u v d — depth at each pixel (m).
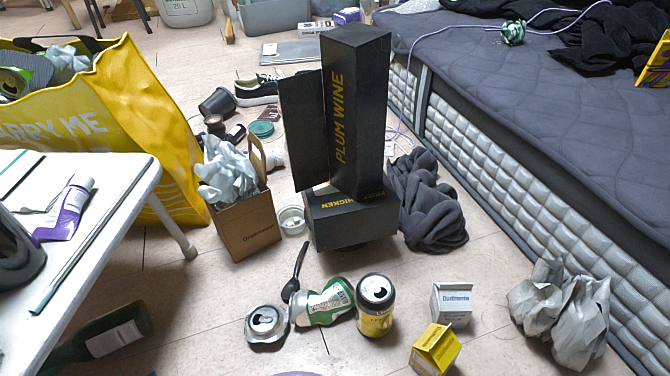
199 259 0.770
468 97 0.772
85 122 0.617
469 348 0.608
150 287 0.724
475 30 0.954
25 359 0.357
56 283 0.414
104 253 0.454
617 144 0.568
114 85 0.664
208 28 1.870
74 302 0.407
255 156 0.704
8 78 0.628
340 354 0.610
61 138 0.637
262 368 0.598
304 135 0.586
